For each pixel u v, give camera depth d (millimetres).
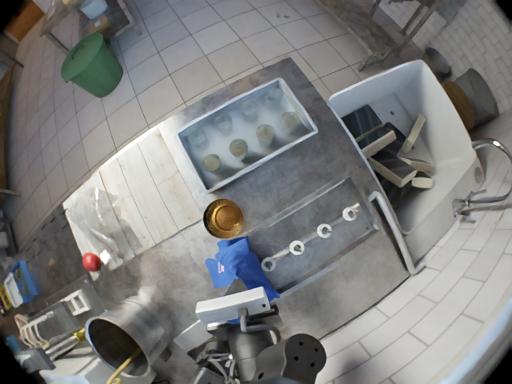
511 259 253
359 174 624
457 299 339
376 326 486
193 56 1632
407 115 1013
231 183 620
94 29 1363
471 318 248
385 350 371
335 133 636
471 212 602
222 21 1675
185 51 1639
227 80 1605
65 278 580
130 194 612
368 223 597
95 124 1574
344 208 602
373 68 1632
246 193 617
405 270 593
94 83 1351
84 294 565
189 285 590
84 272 586
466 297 316
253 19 1678
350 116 972
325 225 560
